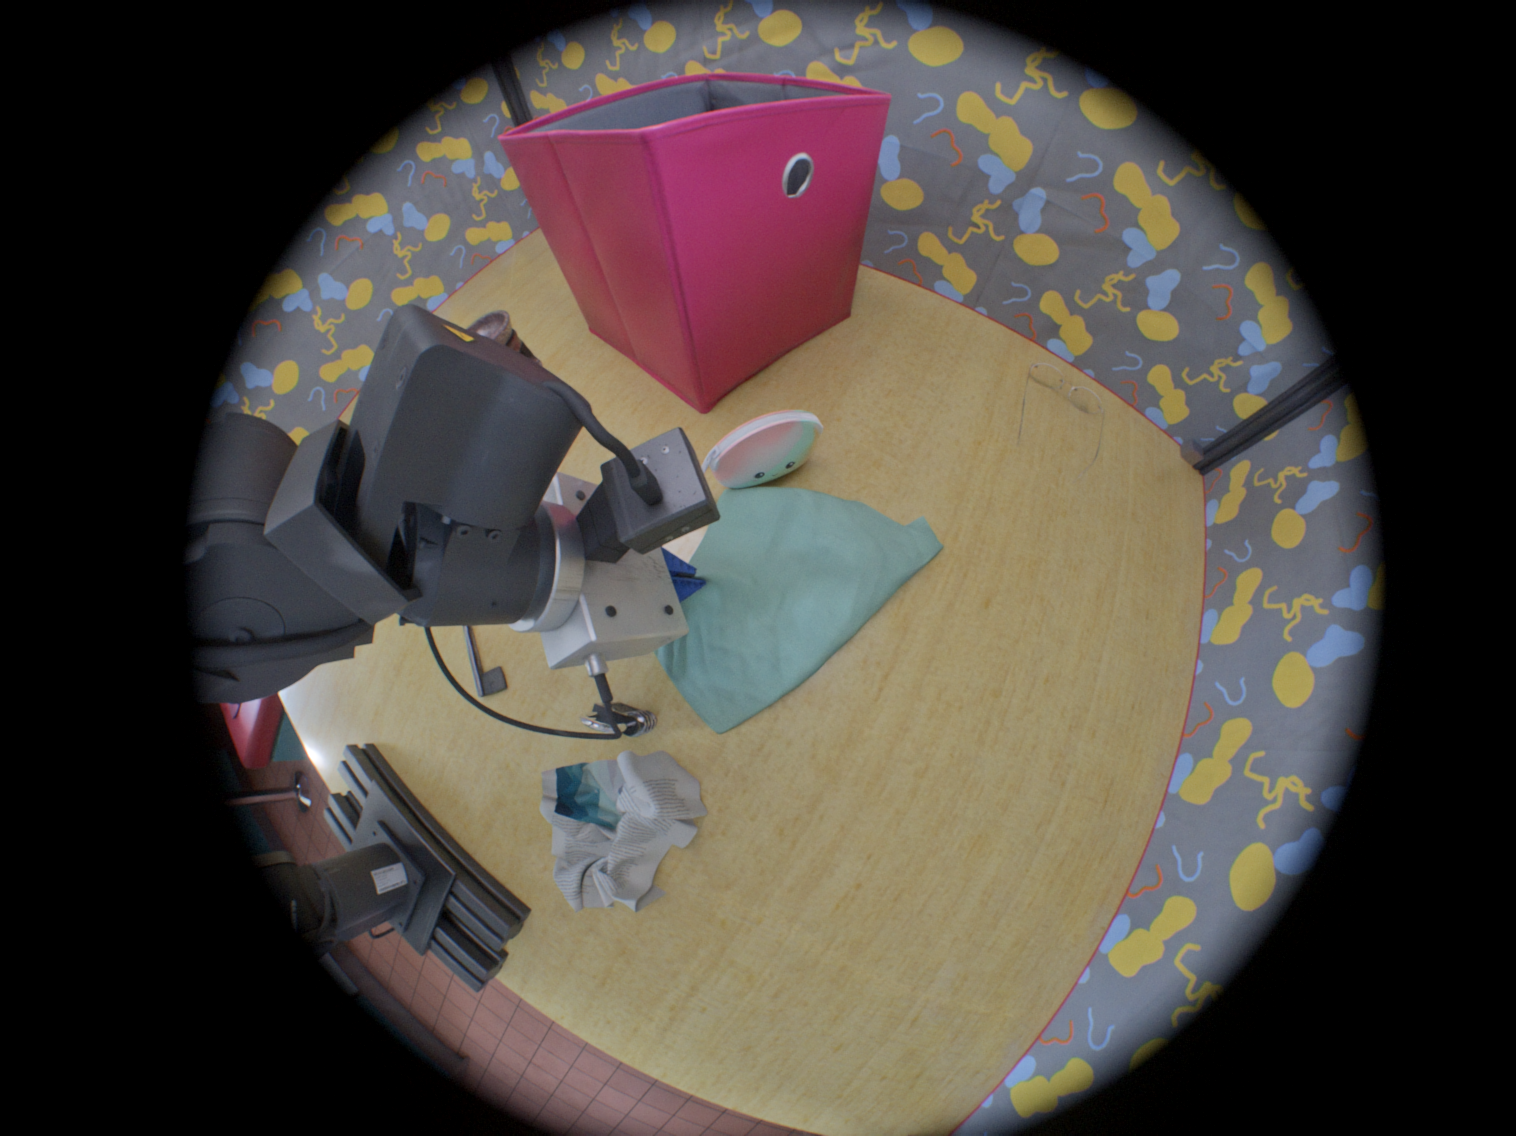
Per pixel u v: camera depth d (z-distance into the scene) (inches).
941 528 14.17
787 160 7.57
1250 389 10.62
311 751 10.52
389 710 11.55
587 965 9.28
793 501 13.36
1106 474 15.33
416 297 17.10
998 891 10.37
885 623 13.12
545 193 8.39
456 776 11.06
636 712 10.70
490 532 4.36
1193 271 8.81
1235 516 12.62
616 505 5.81
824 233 11.28
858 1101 7.45
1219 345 10.42
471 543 4.32
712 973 9.50
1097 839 10.73
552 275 19.29
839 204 10.39
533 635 12.74
